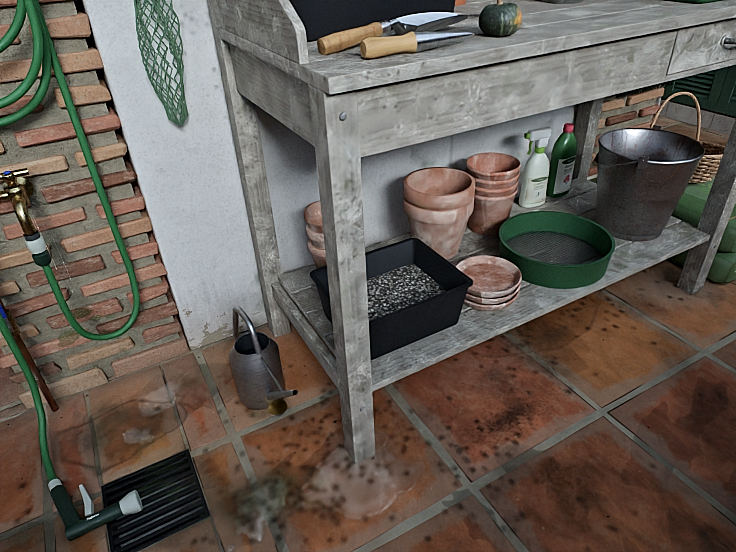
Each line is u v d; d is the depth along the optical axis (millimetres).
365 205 1641
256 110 1329
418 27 889
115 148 1212
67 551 1084
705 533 1063
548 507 1124
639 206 1504
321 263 1441
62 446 1306
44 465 1233
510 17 877
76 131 1119
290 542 1083
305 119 891
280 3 794
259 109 1332
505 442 1266
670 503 1121
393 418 1341
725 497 1127
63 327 1366
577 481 1172
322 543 1079
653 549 1042
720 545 1043
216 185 1371
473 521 1104
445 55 812
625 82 1073
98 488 1204
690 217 1738
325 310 1309
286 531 1103
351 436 1184
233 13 1007
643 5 1143
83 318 1363
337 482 1194
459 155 1734
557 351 1520
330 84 732
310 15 916
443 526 1098
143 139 1230
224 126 1309
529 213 1602
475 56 830
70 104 1090
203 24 1178
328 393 1421
